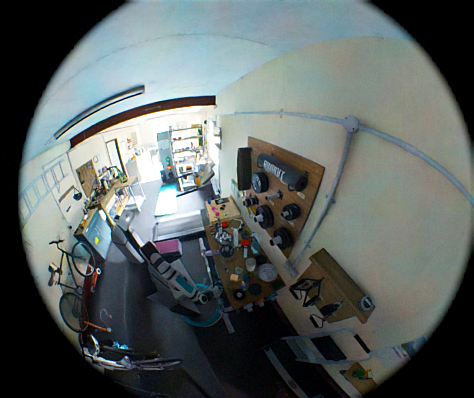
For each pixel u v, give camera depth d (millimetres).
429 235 112
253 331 1084
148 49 222
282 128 720
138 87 648
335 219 521
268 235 1210
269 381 414
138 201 2881
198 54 443
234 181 1797
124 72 307
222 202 1885
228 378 456
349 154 396
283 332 1048
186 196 3513
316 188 582
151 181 4258
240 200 1781
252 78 821
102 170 2101
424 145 109
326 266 510
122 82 413
